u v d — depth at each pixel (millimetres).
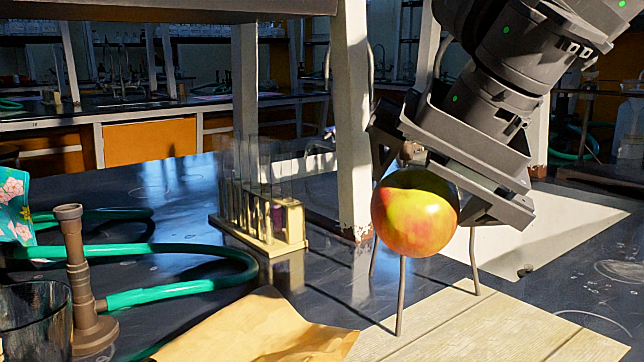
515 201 344
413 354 457
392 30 5063
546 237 1050
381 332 493
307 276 619
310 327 501
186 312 537
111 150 2500
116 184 1054
